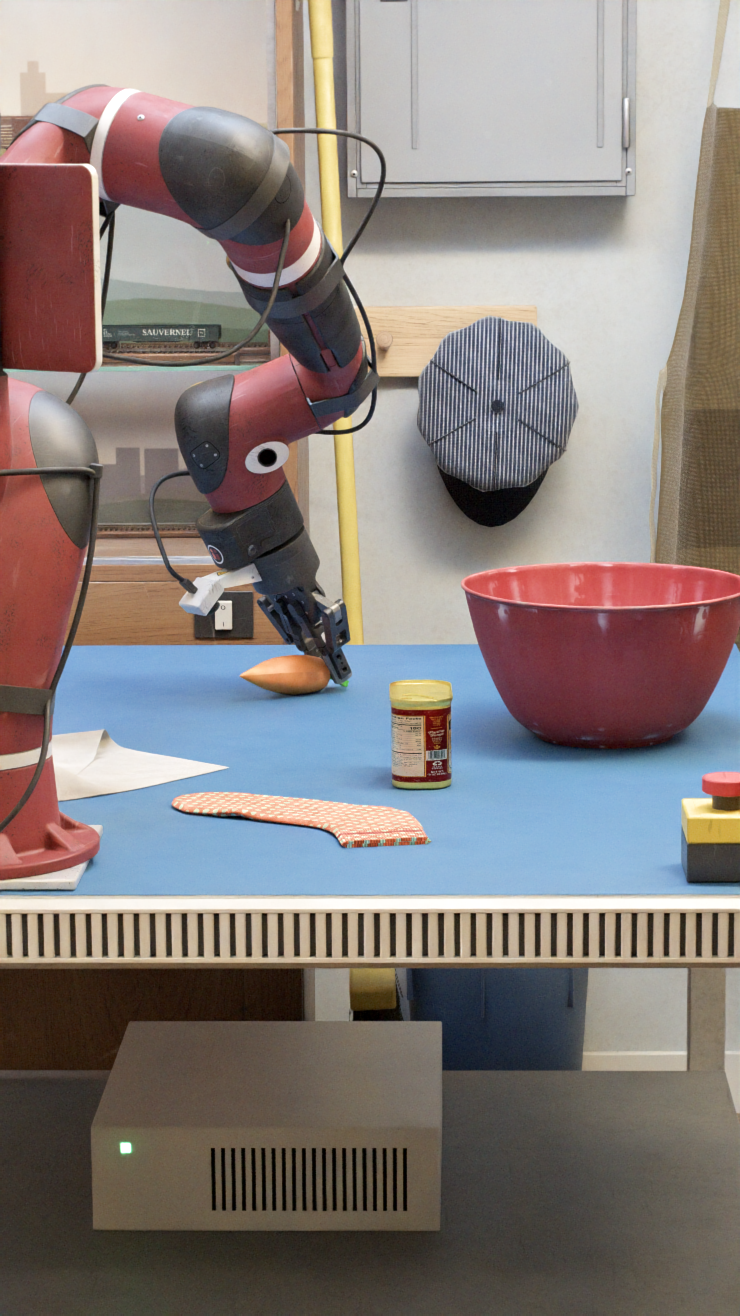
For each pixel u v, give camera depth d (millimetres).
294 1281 3000
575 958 2450
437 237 4034
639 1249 3076
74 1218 3175
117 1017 3823
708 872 2503
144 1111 3166
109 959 2460
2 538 2509
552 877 2527
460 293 4046
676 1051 4212
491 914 2450
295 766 2958
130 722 3175
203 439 3179
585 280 4040
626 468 4082
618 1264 3037
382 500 4094
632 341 4053
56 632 2537
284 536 3239
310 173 4022
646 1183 3263
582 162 3920
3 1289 2986
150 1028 3450
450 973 3954
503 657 3007
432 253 4037
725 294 4033
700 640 2972
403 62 3902
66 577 2534
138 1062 3328
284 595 3301
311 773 2927
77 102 2862
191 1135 3119
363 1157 3117
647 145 4010
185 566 3737
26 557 2511
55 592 2526
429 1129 3111
